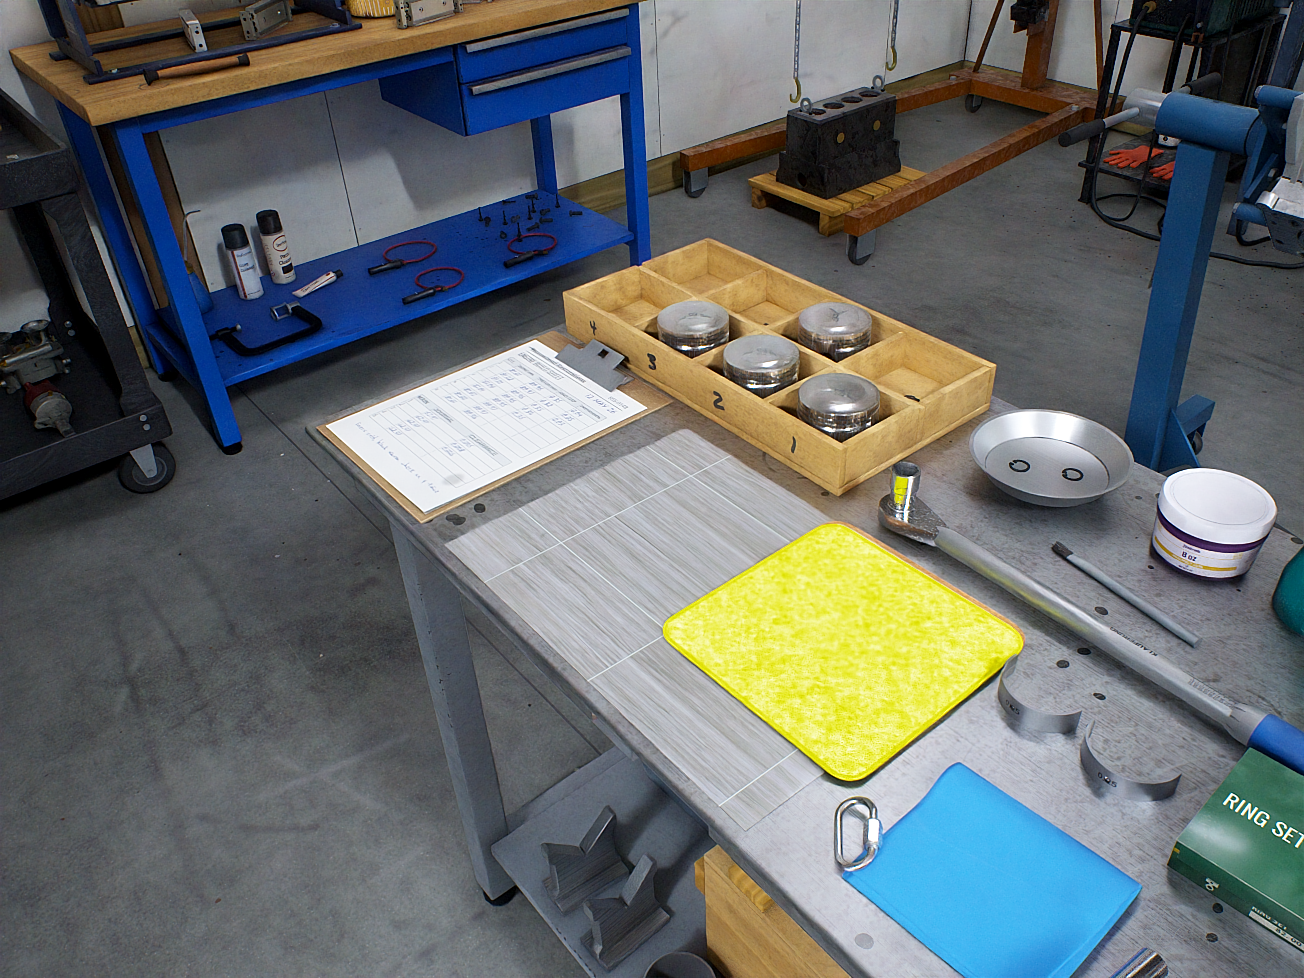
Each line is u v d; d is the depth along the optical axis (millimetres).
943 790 749
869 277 3408
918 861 712
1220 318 3097
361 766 1915
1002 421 1079
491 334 3207
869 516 1014
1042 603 881
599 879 1517
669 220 3846
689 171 3905
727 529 1006
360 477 1101
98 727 2016
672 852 1561
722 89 4012
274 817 1835
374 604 2261
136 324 3049
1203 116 1821
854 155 3732
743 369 1115
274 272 3061
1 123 2501
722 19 3867
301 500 2571
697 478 1073
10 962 1640
